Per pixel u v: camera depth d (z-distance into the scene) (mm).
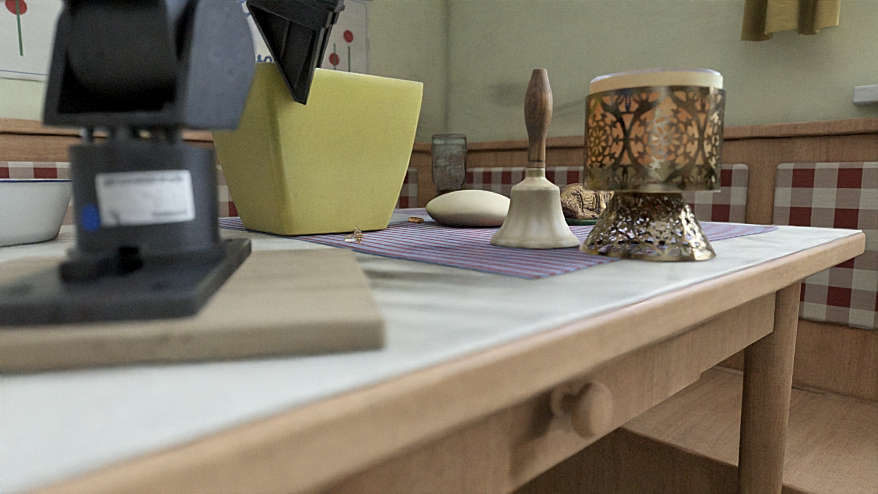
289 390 168
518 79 1556
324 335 200
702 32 1197
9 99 1021
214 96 266
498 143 1553
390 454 183
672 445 839
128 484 128
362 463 175
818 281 1027
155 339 188
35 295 193
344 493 248
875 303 969
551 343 240
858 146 986
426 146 1648
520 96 1556
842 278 1000
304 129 550
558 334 245
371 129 597
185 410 153
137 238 250
